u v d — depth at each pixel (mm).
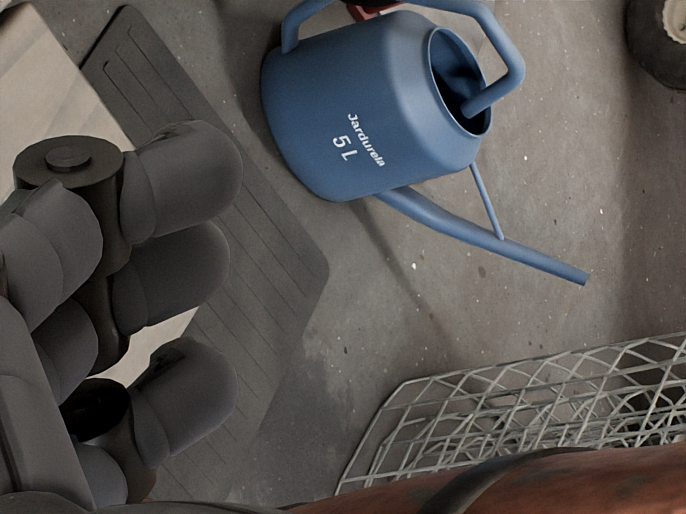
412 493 642
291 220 1809
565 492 586
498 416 2087
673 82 2520
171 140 175
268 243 1768
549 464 627
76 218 165
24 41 420
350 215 1909
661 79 2528
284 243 1792
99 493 182
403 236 1989
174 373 192
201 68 1739
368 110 1733
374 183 1815
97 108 437
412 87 1710
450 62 1828
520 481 612
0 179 405
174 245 187
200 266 188
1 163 406
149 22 1685
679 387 2316
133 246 186
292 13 1764
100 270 172
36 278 158
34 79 420
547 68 2366
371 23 1740
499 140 2217
